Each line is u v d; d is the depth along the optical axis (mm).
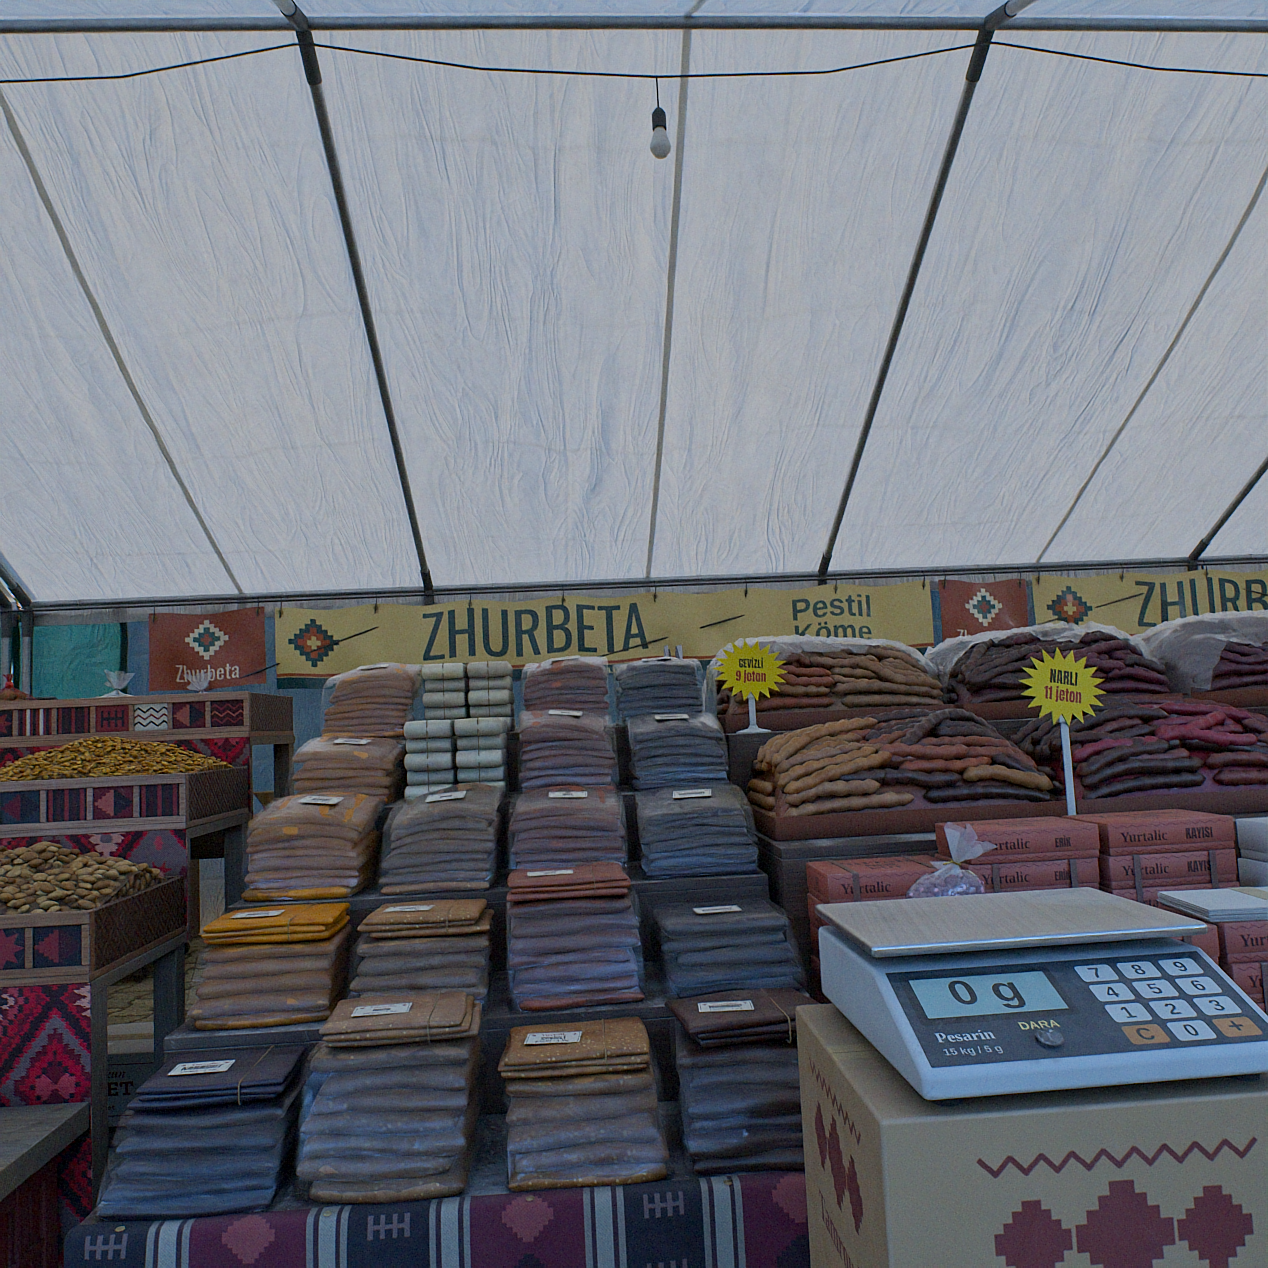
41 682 4810
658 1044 1474
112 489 4169
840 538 4875
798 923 1751
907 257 3573
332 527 4517
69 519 4342
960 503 4695
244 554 4604
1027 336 3874
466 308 3587
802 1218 1178
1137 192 3400
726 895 1778
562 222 3300
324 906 1670
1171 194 3402
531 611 4922
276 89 2928
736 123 3100
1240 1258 781
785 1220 1178
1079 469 4539
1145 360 3988
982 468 4483
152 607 4868
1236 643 2596
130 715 2362
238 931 1549
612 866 1698
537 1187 1197
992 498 4660
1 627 4760
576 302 3549
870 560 5041
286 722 2698
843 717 2429
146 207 3168
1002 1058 796
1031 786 1919
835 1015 1061
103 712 2362
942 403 4164
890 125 3156
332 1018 1316
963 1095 783
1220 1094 796
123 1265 1125
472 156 3130
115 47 2796
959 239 3521
